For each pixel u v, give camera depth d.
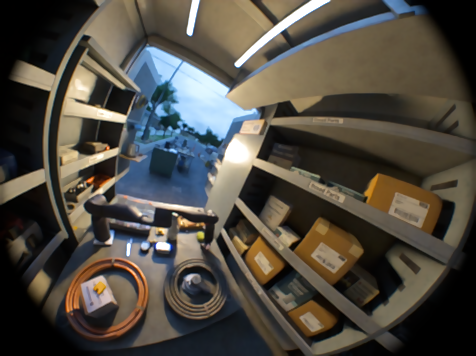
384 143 0.188
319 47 0.170
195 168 5.363
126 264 0.239
